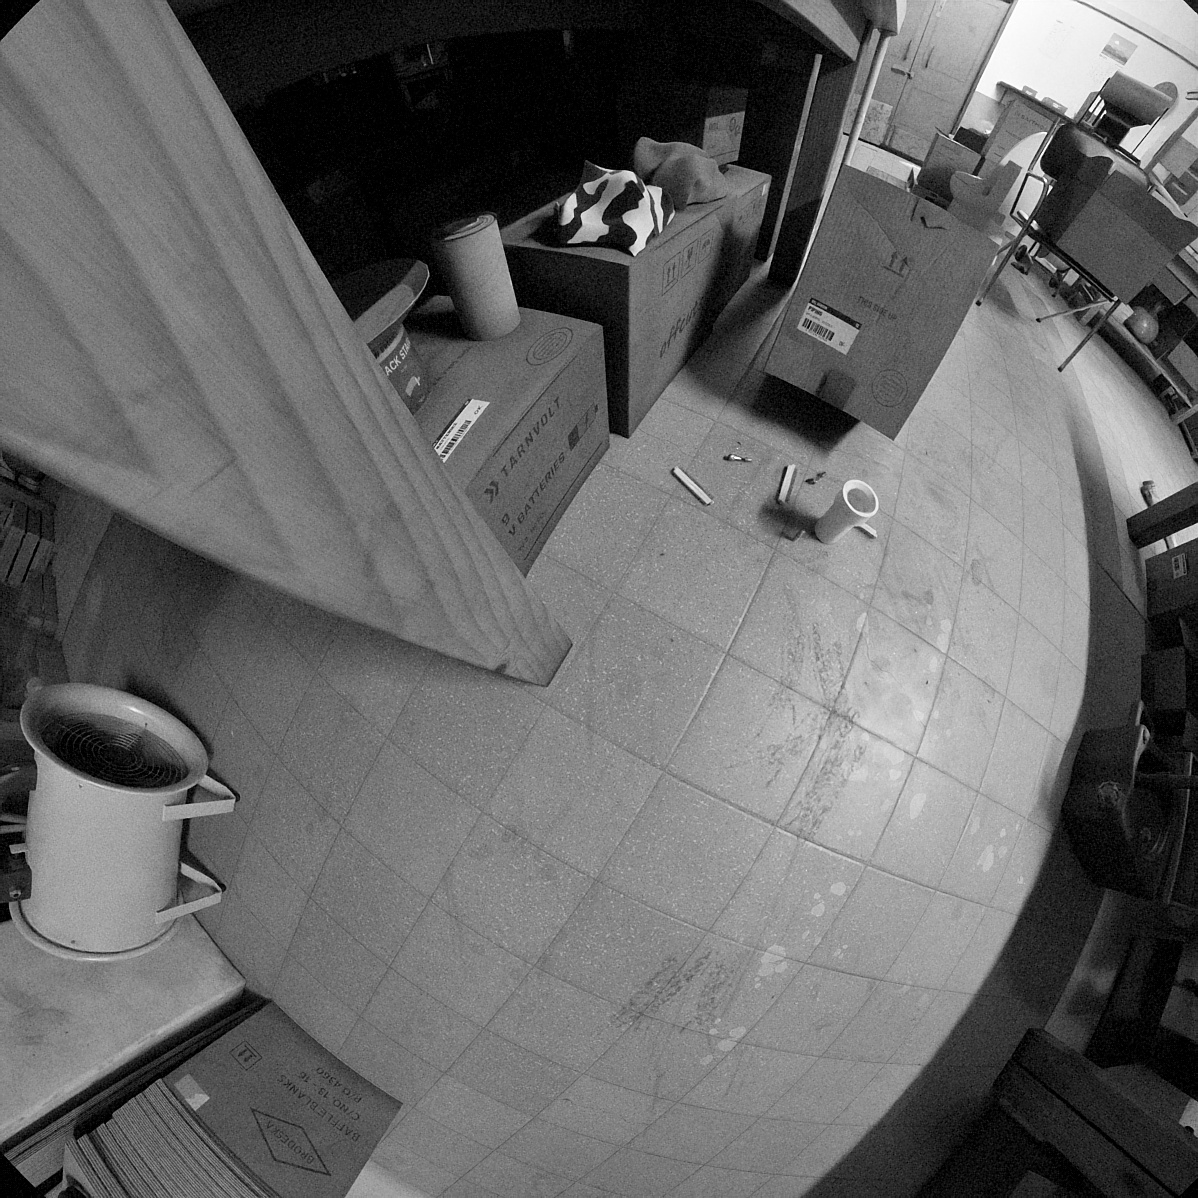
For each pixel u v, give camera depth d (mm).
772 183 656
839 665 575
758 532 643
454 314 466
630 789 536
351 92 448
